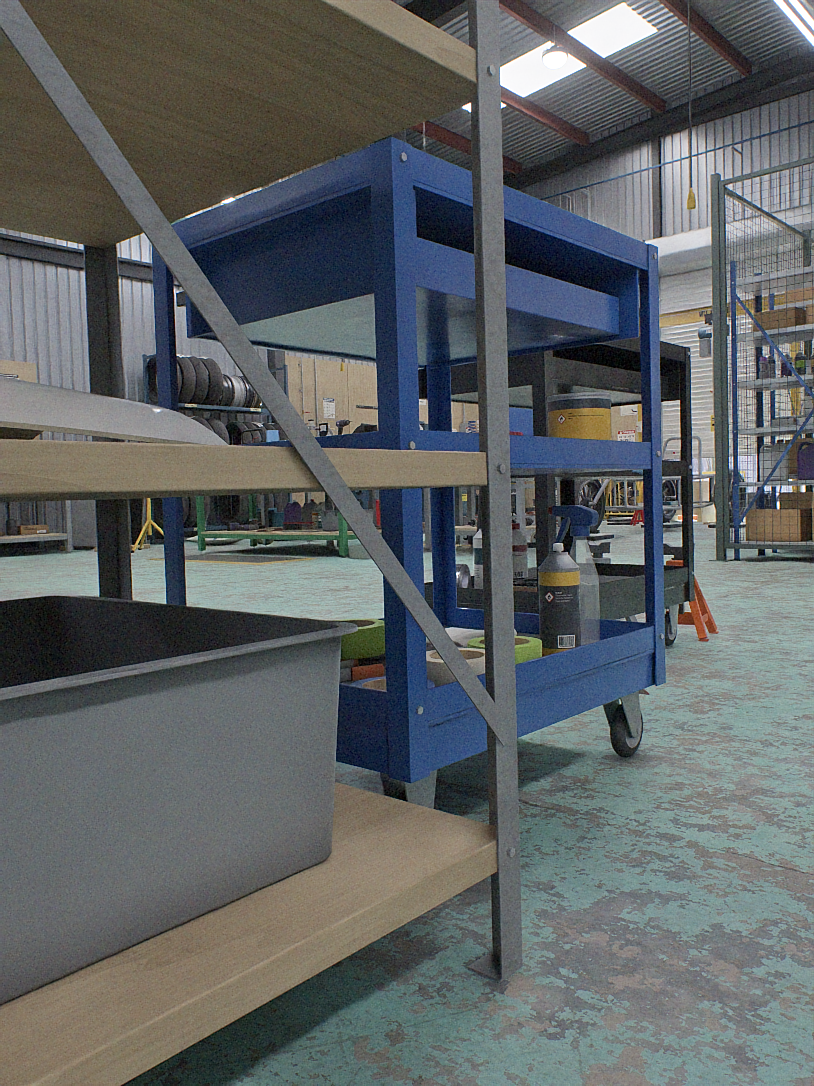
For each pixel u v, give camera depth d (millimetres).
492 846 868
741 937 947
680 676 2262
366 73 815
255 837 764
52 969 632
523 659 1337
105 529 1357
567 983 869
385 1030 801
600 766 1546
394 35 756
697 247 12623
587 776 1494
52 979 633
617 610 2369
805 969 881
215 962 658
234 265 1322
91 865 649
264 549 8593
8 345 9286
